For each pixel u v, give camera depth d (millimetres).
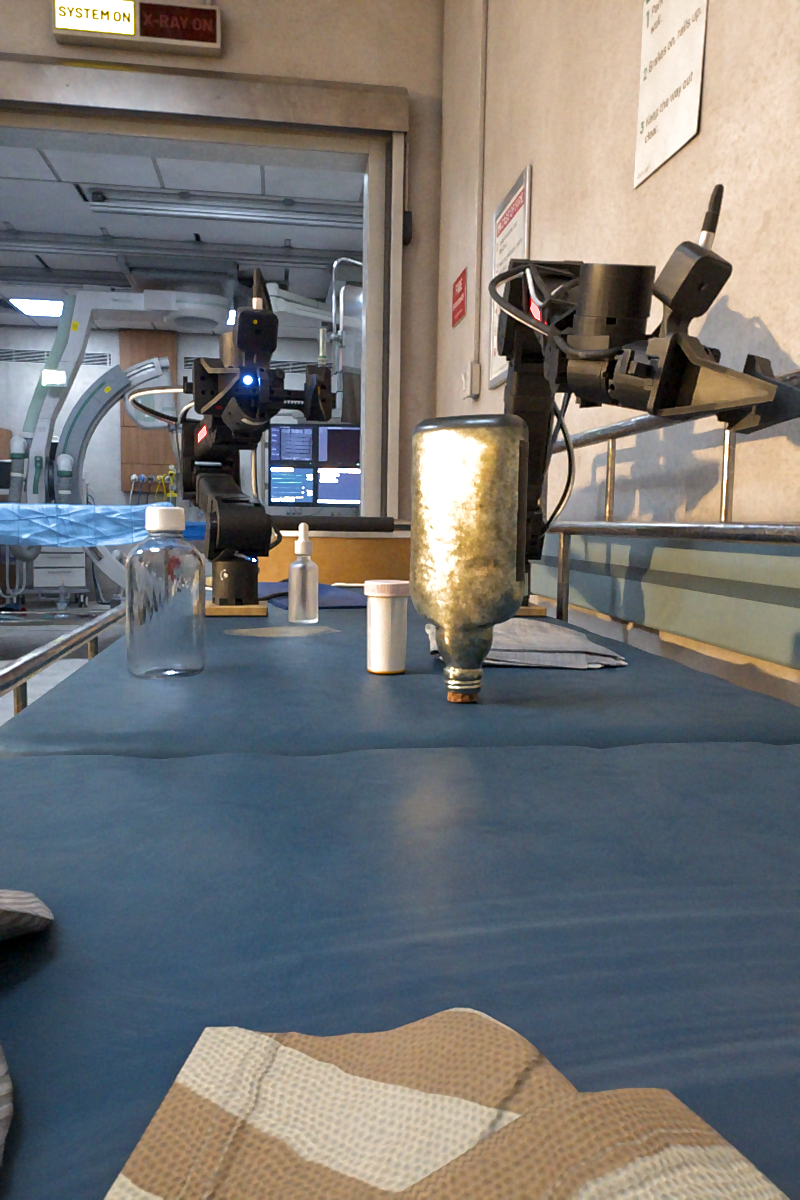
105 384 6418
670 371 635
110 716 547
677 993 233
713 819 373
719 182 1082
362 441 3101
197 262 6243
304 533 1058
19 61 2660
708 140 1110
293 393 977
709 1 1109
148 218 5765
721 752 484
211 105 2747
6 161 4880
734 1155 162
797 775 443
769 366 689
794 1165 171
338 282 6380
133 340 9149
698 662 1130
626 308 711
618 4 1408
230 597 1126
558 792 407
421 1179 155
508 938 263
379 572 1977
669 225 1220
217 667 734
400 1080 184
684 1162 153
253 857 322
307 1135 172
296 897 289
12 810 369
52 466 6446
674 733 545
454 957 251
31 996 226
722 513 859
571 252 1631
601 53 1482
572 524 1285
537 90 1851
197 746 505
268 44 2865
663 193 1240
